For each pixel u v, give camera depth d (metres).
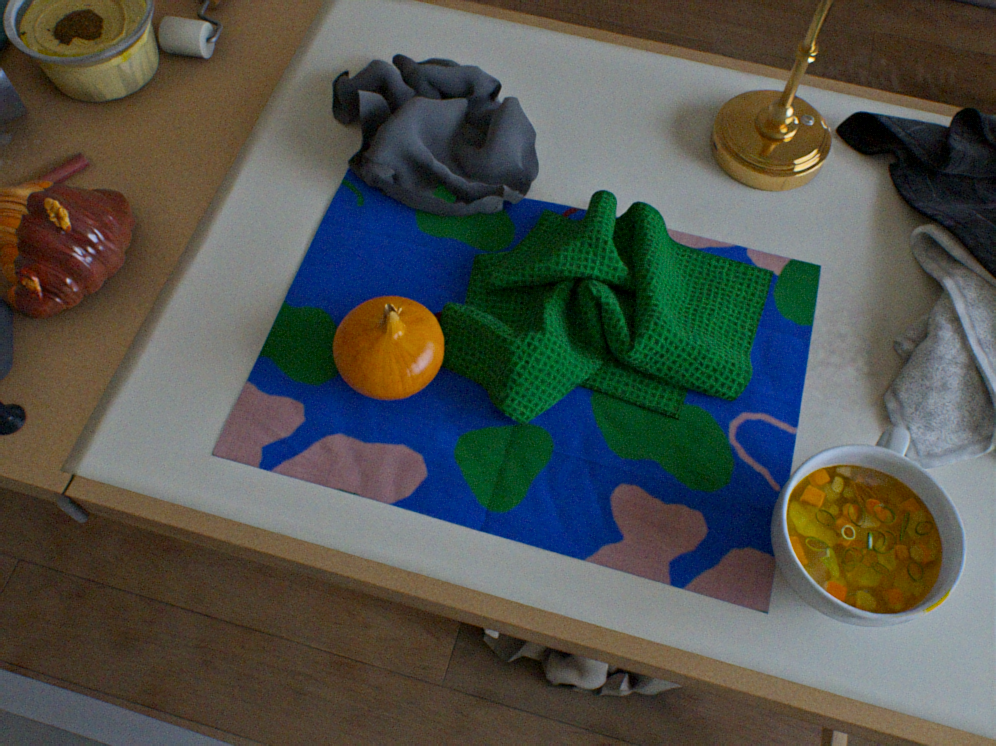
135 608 1.304
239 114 0.777
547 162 0.759
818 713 0.558
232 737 1.226
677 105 0.793
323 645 1.285
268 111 0.779
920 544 0.568
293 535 0.603
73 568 1.328
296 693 1.255
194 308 0.684
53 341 0.668
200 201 0.732
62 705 1.238
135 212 0.725
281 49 0.814
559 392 0.638
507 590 0.589
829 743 1.060
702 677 0.566
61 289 0.650
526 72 0.808
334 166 0.752
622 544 0.604
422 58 0.813
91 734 1.219
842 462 0.589
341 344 0.620
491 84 0.764
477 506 0.614
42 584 1.317
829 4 0.634
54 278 0.646
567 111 0.786
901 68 1.856
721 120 0.760
